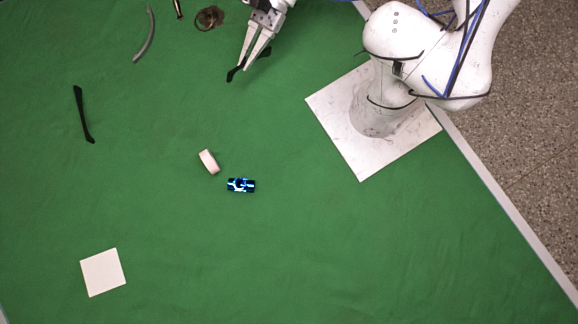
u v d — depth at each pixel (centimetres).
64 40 97.6
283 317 84.9
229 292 85.9
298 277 86.6
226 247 87.8
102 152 92.0
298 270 86.9
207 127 93.3
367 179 91.0
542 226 179.5
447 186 90.8
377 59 61.5
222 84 95.5
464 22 50.1
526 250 88.0
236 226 88.7
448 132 93.7
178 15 97.9
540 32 198.9
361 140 92.0
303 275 86.7
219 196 90.1
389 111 74.9
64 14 99.0
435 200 90.2
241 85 95.5
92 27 98.3
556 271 87.5
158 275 86.5
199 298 85.6
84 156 91.7
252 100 94.7
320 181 90.9
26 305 85.1
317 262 87.3
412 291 86.1
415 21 55.7
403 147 91.7
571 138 187.9
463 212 89.7
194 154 92.0
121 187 90.3
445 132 93.4
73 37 97.8
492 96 191.9
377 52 59.9
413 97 70.2
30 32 98.0
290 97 95.0
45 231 88.3
